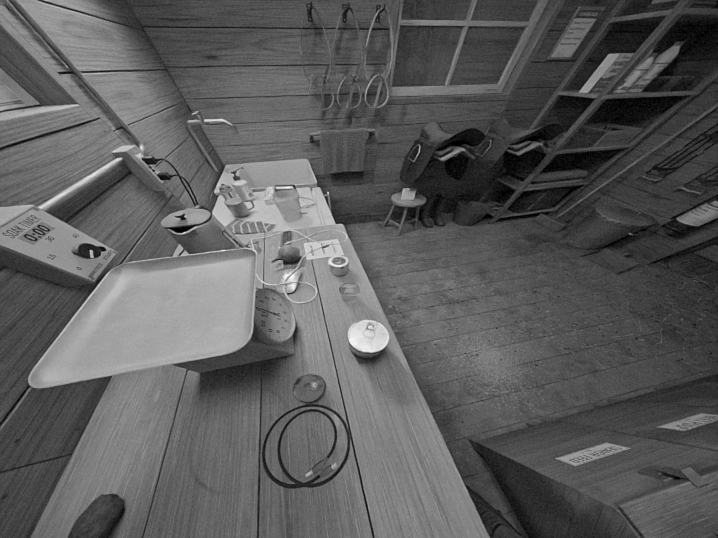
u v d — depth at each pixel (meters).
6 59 0.441
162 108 0.891
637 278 1.672
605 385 1.121
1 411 0.291
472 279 1.681
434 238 2.083
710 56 1.303
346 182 1.795
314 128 1.376
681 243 1.580
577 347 1.272
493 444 0.816
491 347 1.277
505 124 1.516
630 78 1.269
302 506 0.303
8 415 0.298
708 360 1.209
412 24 1.091
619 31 1.238
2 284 0.322
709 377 1.032
